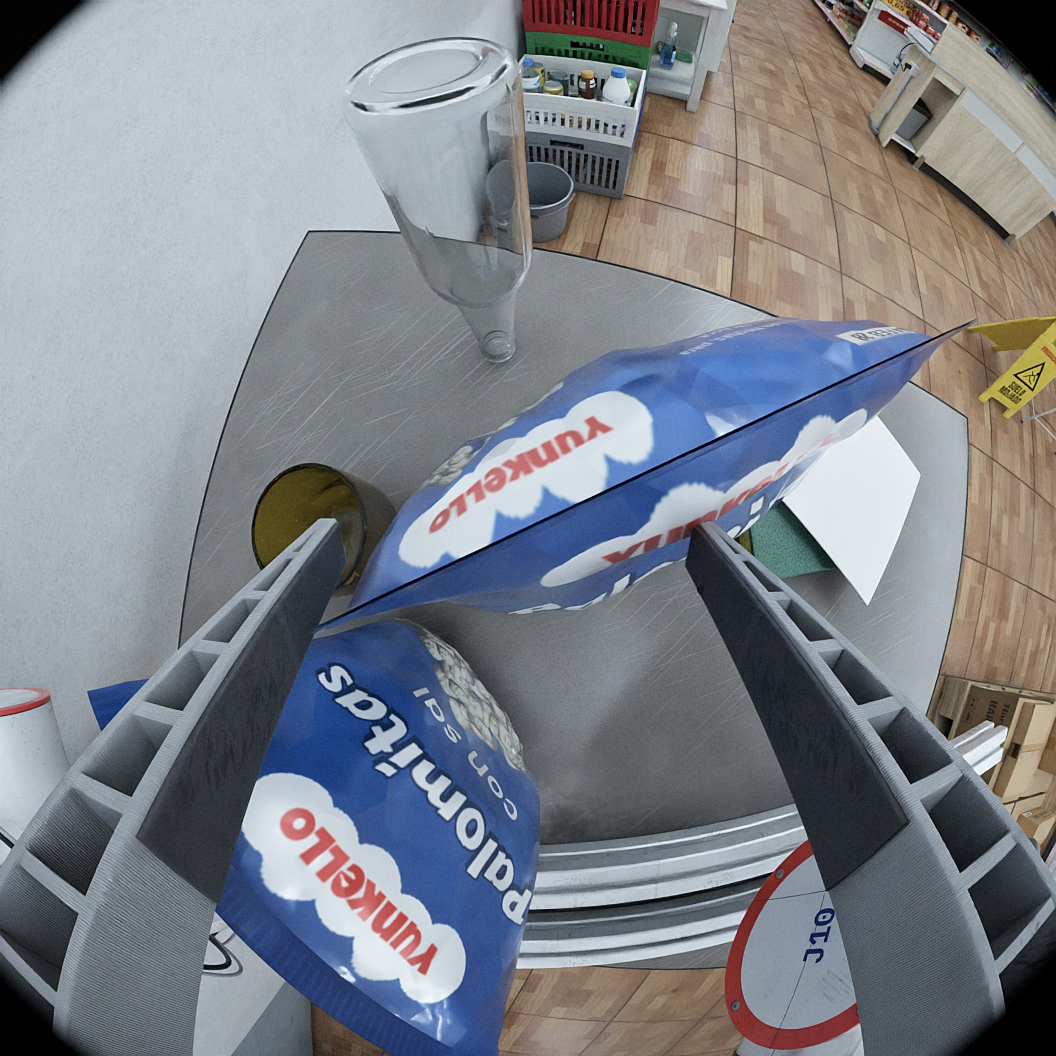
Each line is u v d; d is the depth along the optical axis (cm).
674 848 27.5
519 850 16.6
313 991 6.7
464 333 33.6
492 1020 9.2
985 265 121.1
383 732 14.9
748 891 27.7
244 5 17.9
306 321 34.7
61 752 17.5
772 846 25.6
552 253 33.7
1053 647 107.0
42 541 29.0
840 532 28.0
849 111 131.3
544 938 26.6
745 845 25.8
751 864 25.7
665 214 131.6
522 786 21.7
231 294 48.7
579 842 30.6
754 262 128.6
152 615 49.1
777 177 130.4
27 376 22.6
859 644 30.1
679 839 28.6
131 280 31.6
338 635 20.1
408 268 34.4
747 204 130.2
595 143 108.2
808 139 131.1
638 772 30.7
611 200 133.4
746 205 130.2
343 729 13.9
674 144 133.8
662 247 130.8
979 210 118.2
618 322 33.0
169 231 33.5
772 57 136.6
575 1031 112.3
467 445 13.5
